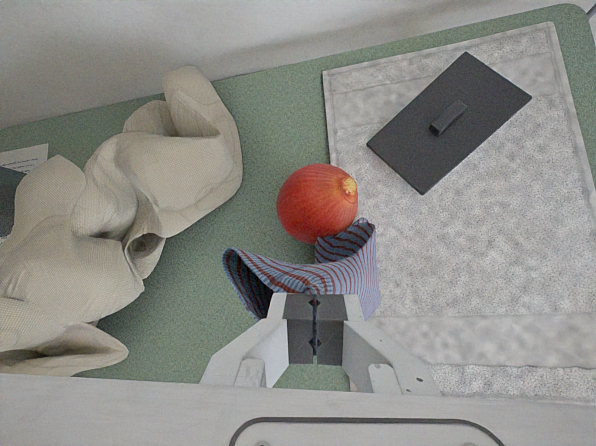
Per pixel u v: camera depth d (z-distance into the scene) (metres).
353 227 0.213
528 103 0.240
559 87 0.236
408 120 0.249
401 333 0.237
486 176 0.239
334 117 0.278
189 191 0.256
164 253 0.305
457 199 0.242
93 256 0.219
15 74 0.348
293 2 0.275
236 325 0.275
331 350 0.083
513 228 0.229
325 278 0.112
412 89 0.264
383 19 0.301
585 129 0.231
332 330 0.081
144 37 0.305
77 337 0.261
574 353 0.208
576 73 0.238
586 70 0.237
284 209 0.215
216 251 0.291
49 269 0.200
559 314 0.213
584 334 0.208
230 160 0.261
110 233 0.259
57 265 0.201
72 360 0.250
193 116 0.241
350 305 0.086
